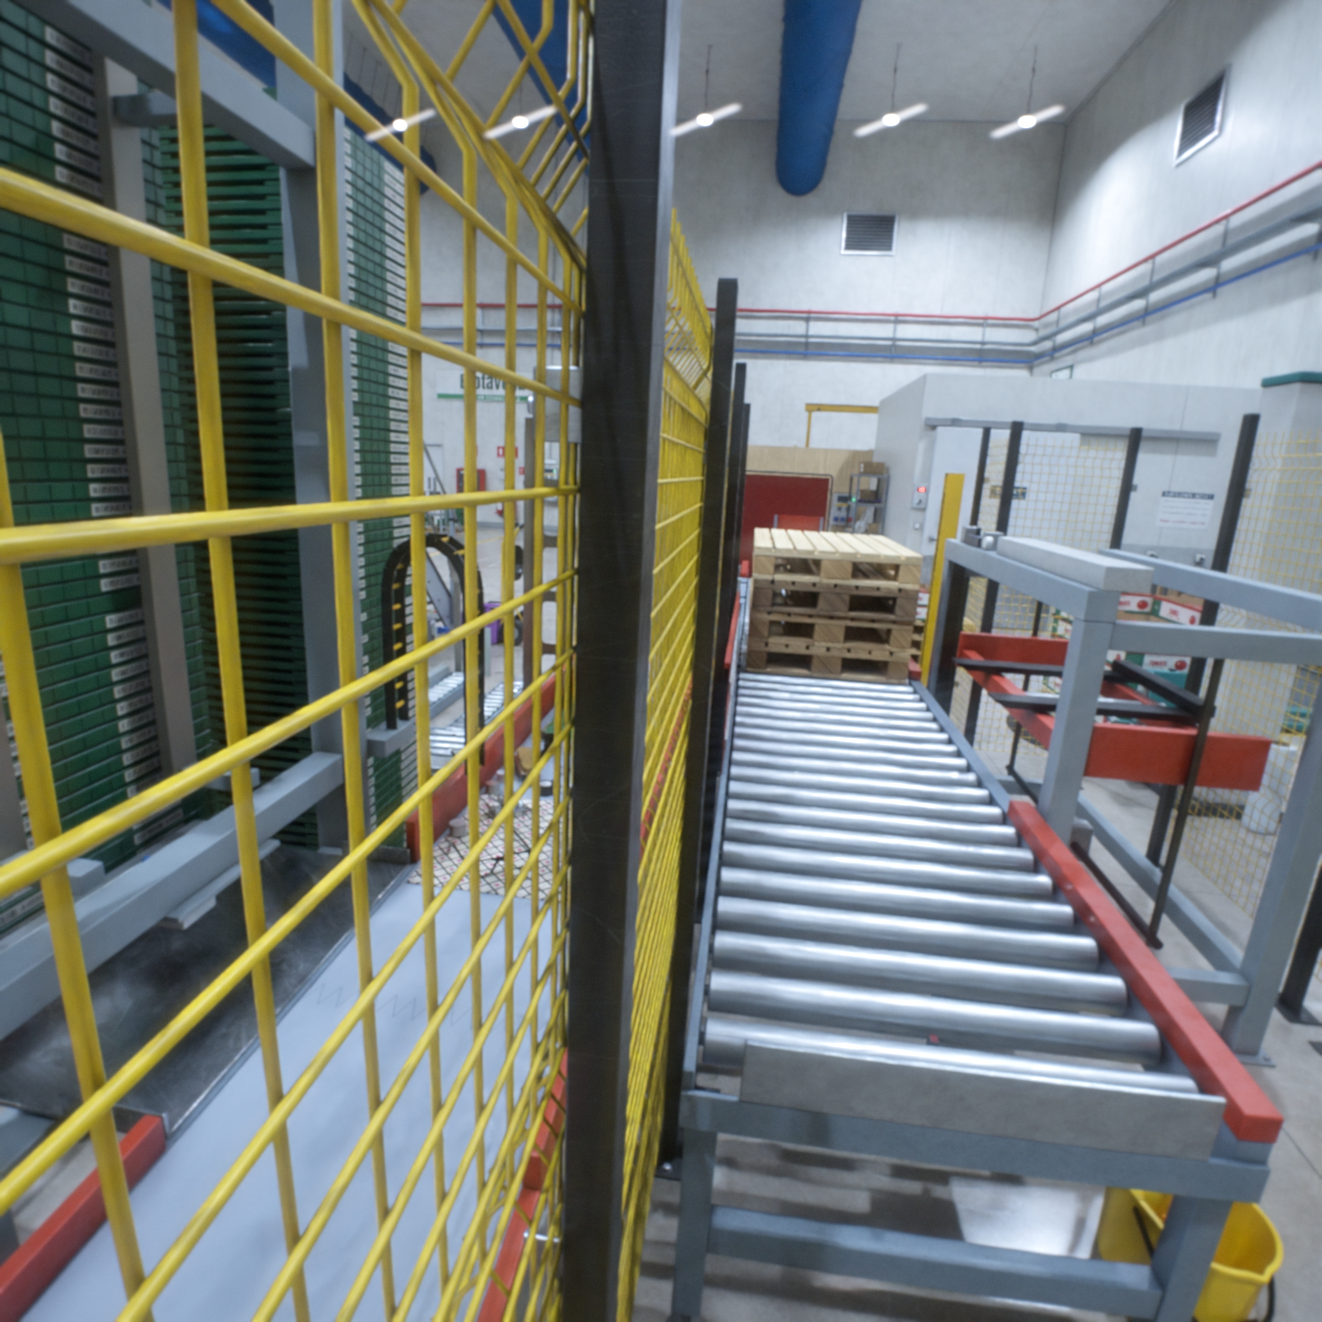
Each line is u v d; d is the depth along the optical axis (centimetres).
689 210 1723.1
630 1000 57.6
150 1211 77.5
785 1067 122.8
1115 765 229.0
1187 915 264.9
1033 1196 183.3
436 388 1898.4
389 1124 90.3
